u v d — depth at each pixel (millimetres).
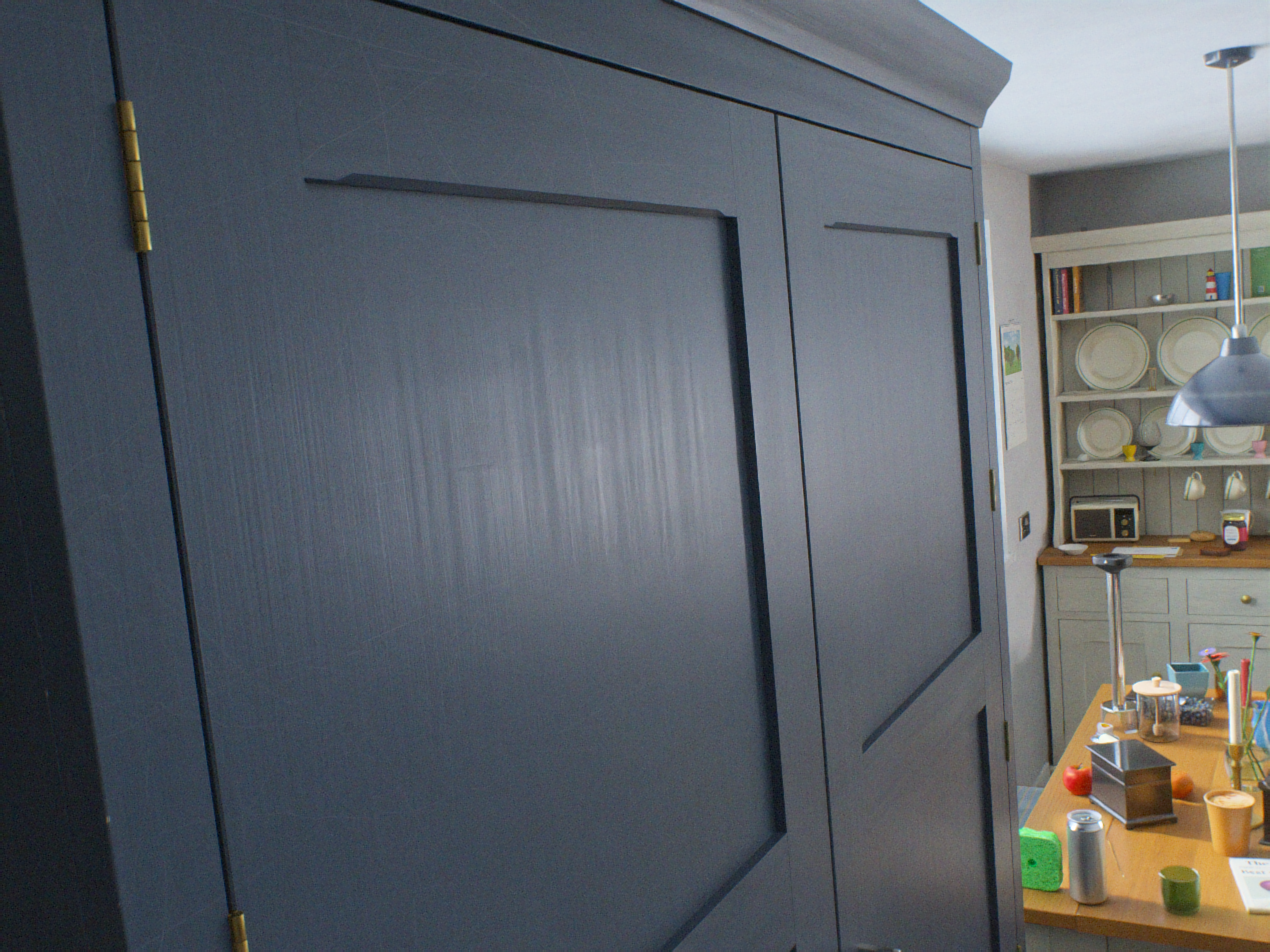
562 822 678
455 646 599
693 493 826
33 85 400
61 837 432
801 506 968
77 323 412
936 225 1321
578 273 705
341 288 536
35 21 401
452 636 598
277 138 493
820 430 1008
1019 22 2052
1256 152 4404
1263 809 2385
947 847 1337
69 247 410
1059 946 2275
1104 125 3415
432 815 581
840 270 1084
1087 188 4699
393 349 565
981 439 1469
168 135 446
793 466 956
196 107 458
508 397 643
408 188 568
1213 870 2305
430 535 585
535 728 657
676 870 793
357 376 543
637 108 752
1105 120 3317
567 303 694
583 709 700
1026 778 4323
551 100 668
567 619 687
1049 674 4594
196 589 453
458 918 597
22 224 395
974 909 1430
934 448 1326
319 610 507
